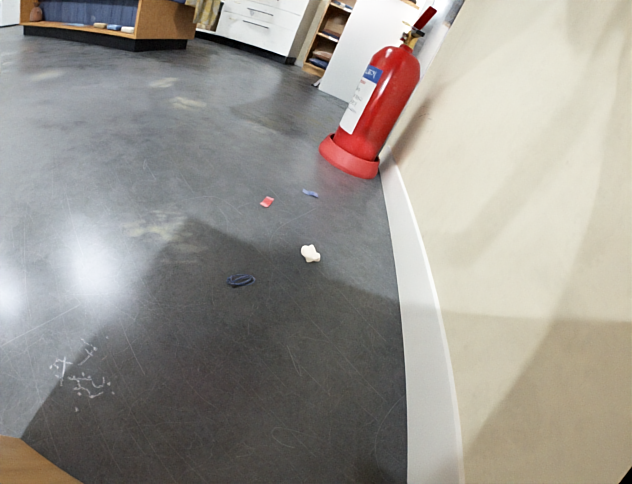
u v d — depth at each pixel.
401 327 0.348
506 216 0.240
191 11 1.178
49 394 0.126
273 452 0.178
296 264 0.366
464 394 0.195
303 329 0.291
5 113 0.318
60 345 0.160
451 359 0.237
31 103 0.381
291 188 0.513
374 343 0.311
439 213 0.387
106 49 0.919
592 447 0.066
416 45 1.294
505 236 0.233
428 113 0.579
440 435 0.186
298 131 0.794
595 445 0.065
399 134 0.761
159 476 0.127
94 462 0.110
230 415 0.191
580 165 0.154
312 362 0.263
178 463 0.142
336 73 1.592
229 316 0.267
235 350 0.241
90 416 0.135
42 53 0.654
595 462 0.058
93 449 0.117
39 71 0.517
